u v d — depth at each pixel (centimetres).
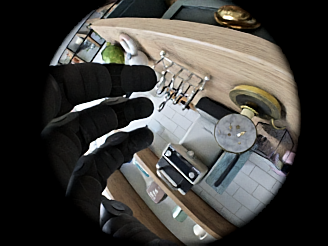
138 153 69.5
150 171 60.5
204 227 43.6
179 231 65.4
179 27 18.7
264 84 15.0
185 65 26.4
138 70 6.4
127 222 5.3
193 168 34.1
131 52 33.1
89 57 178.9
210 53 17.1
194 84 34.1
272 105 15.8
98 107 6.7
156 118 92.1
